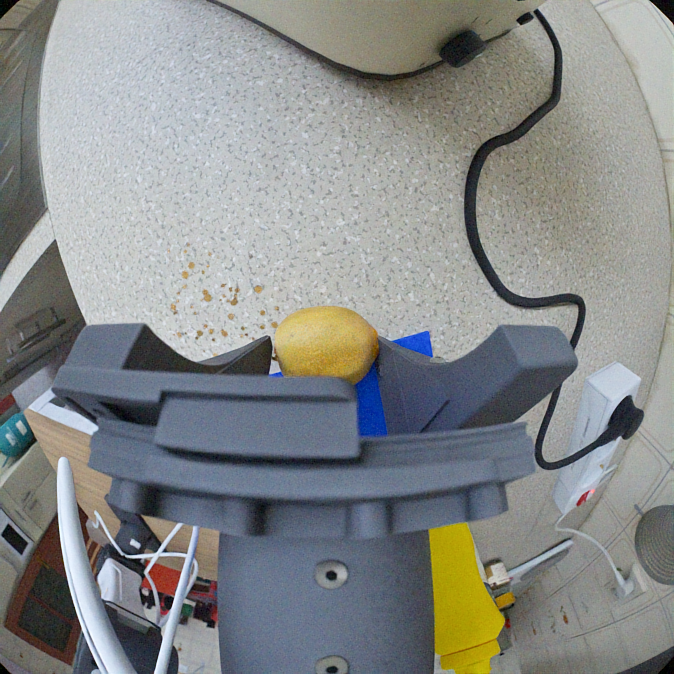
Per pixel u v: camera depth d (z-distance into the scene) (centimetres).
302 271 15.8
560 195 13.3
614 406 15.9
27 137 8.7
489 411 5.8
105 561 23.7
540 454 17.2
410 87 11.2
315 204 14.2
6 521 67.5
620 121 9.4
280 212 14.4
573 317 17.0
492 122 11.8
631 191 12.1
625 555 19.5
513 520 29.1
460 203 14.1
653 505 16.8
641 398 21.6
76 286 15.4
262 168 13.3
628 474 24.9
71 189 12.3
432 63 8.9
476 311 16.8
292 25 7.1
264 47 9.8
